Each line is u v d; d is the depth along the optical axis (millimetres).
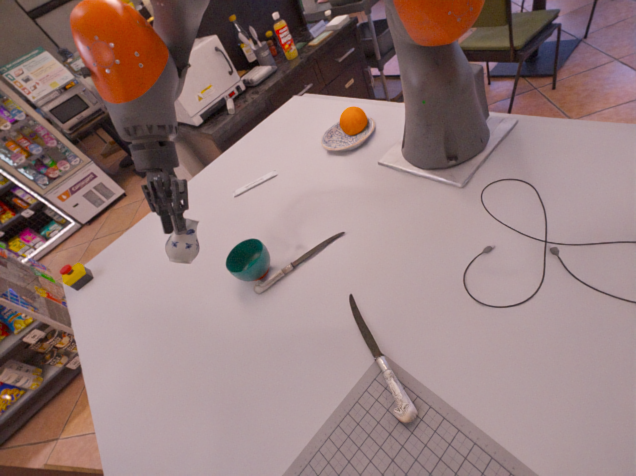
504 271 621
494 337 553
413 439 500
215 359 740
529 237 645
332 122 1259
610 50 2116
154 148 552
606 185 658
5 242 3383
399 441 505
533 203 694
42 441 1783
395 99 2365
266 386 651
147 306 954
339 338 660
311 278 790
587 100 1908
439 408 514
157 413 705
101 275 1164
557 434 447
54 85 2953
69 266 1127
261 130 1457
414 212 803
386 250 760
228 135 1510
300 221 944
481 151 835
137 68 501
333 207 930
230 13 1745
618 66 1994
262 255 799
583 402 458
